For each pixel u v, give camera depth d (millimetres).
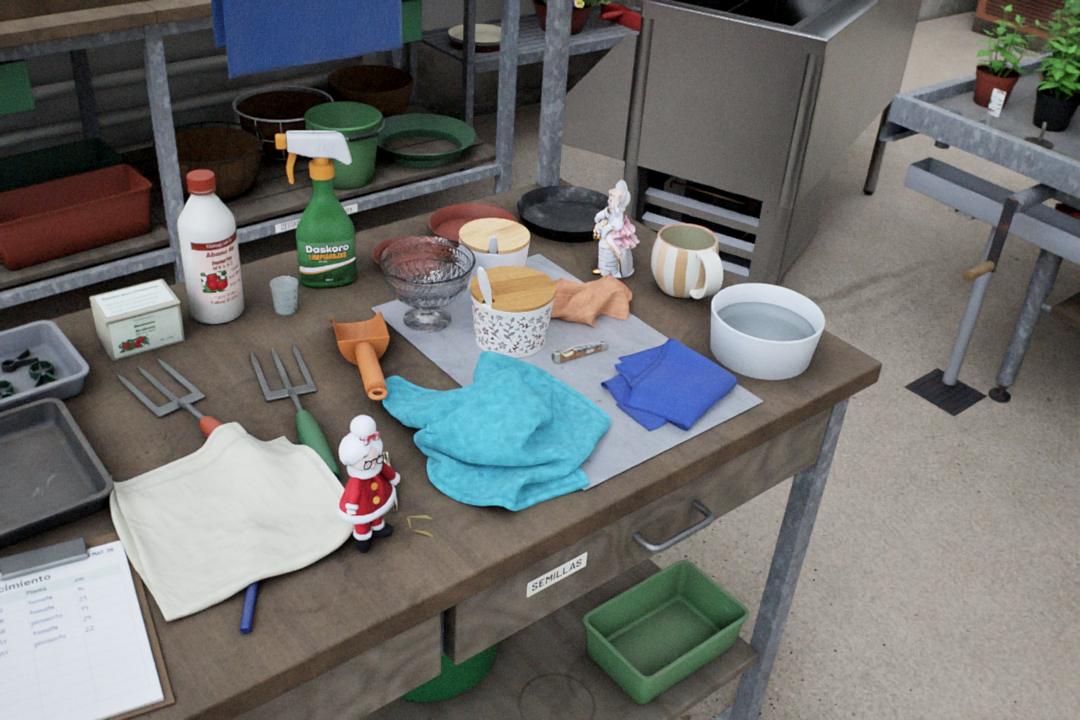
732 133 2728
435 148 3322
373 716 1561
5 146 3049
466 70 3471
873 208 3729
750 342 1318
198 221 1296
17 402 1174
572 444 1174
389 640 1018
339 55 1338
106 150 2860
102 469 1080
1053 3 5428
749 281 2984
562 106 1721
